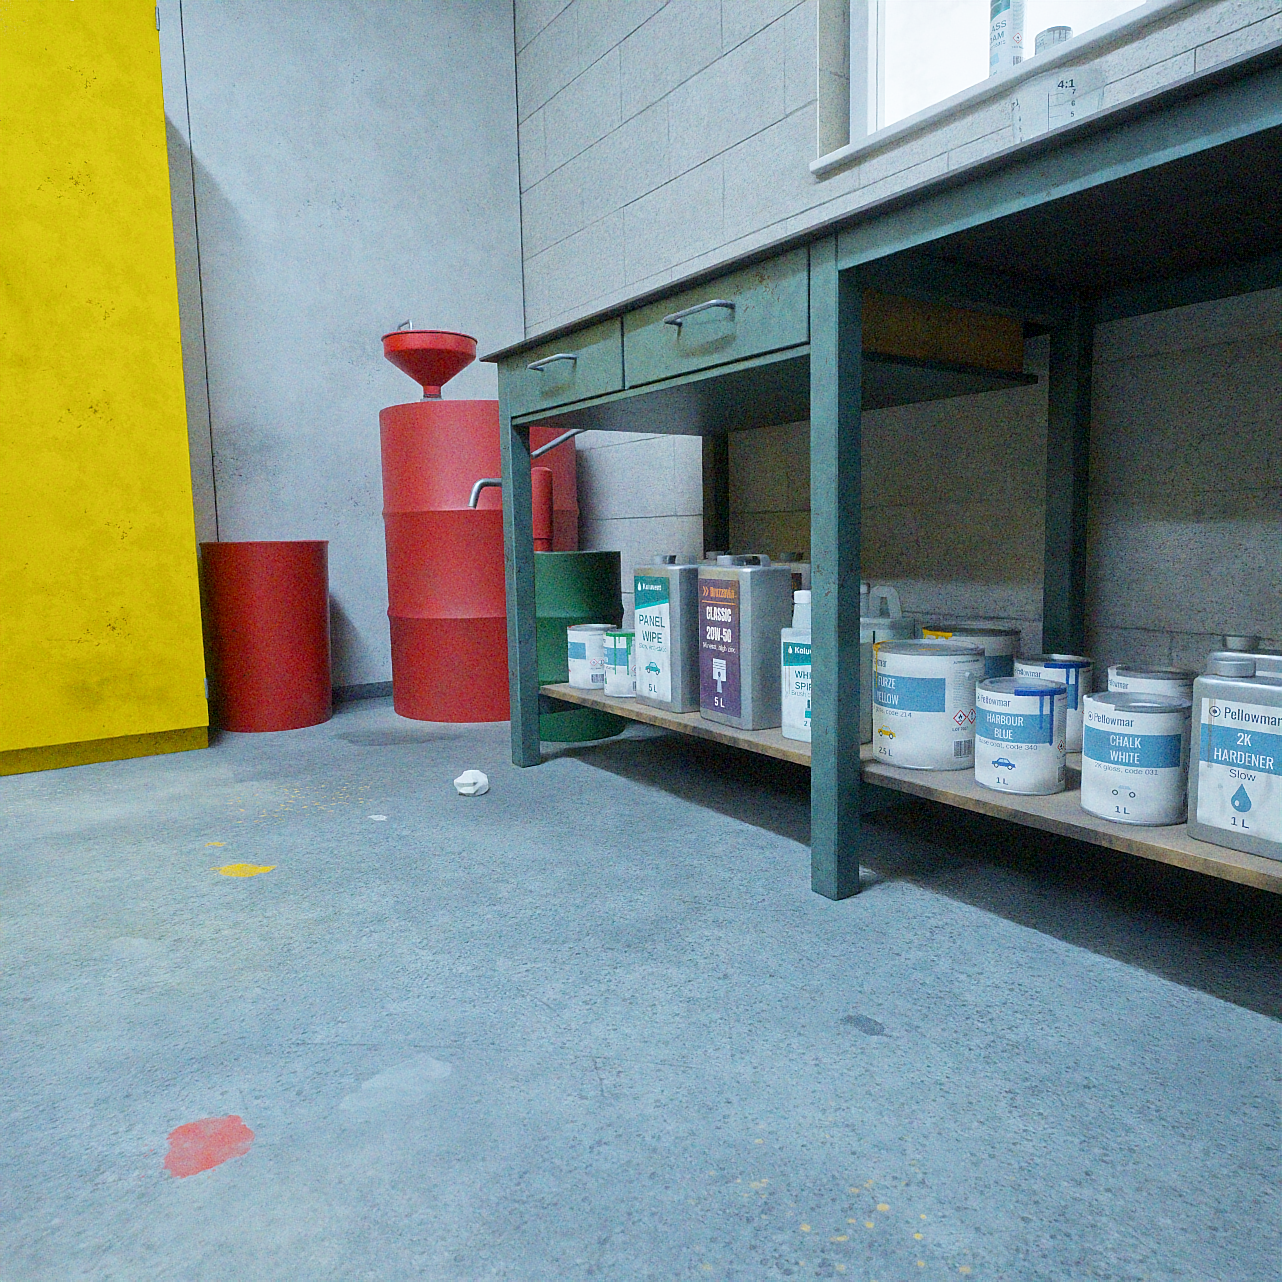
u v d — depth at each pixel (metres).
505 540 2.013
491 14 3.041
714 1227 0.678
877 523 1.987
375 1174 0.743
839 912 1.233
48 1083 0.878
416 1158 0.761
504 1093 0.847
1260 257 1.315
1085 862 1.397
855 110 2.075
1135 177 1.014
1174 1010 0.967
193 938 1.194
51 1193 0.729
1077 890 1.291
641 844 1.520
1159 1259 0.640
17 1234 0.686
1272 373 1.354
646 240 2.590
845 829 1.268
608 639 1.880
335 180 2.799
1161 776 1.002
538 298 3.116
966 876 1.351
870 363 1.314
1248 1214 0.680
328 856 1.494
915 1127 0.787
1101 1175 0.724
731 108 2.261
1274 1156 0.742
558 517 2.624
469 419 2.461
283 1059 0.911
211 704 2.707
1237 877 0.890
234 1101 0.844
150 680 2.185
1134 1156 0.745
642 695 1.788
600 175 2.752
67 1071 0.898
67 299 2.034
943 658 1.240
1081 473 1.535
